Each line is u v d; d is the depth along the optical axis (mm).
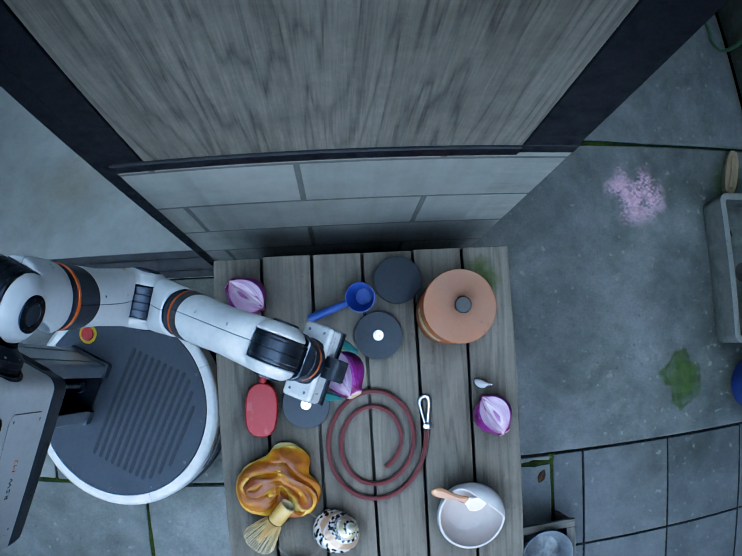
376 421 1180
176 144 742
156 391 1519
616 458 1838
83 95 573
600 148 1958
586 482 1823
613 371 1870
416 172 933
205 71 558
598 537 1803
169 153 771
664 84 2010
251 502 1100
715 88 2028
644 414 1860
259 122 699
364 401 1184
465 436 1188
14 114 1838
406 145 811
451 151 831
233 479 1148
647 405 1865
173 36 485
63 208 1813
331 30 505
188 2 436
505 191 1065
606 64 581
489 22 502
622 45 539
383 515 1159
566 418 1842
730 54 2048
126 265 1806
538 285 1886
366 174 929
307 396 897
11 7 385
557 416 1841
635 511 1821
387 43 535
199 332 877
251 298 1151
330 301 1202
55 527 1688
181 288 953
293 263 1206
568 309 1884
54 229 1803
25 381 691
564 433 1836
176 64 537
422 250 1227
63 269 759
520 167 929
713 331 1911
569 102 681
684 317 1909
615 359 1875
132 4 425
